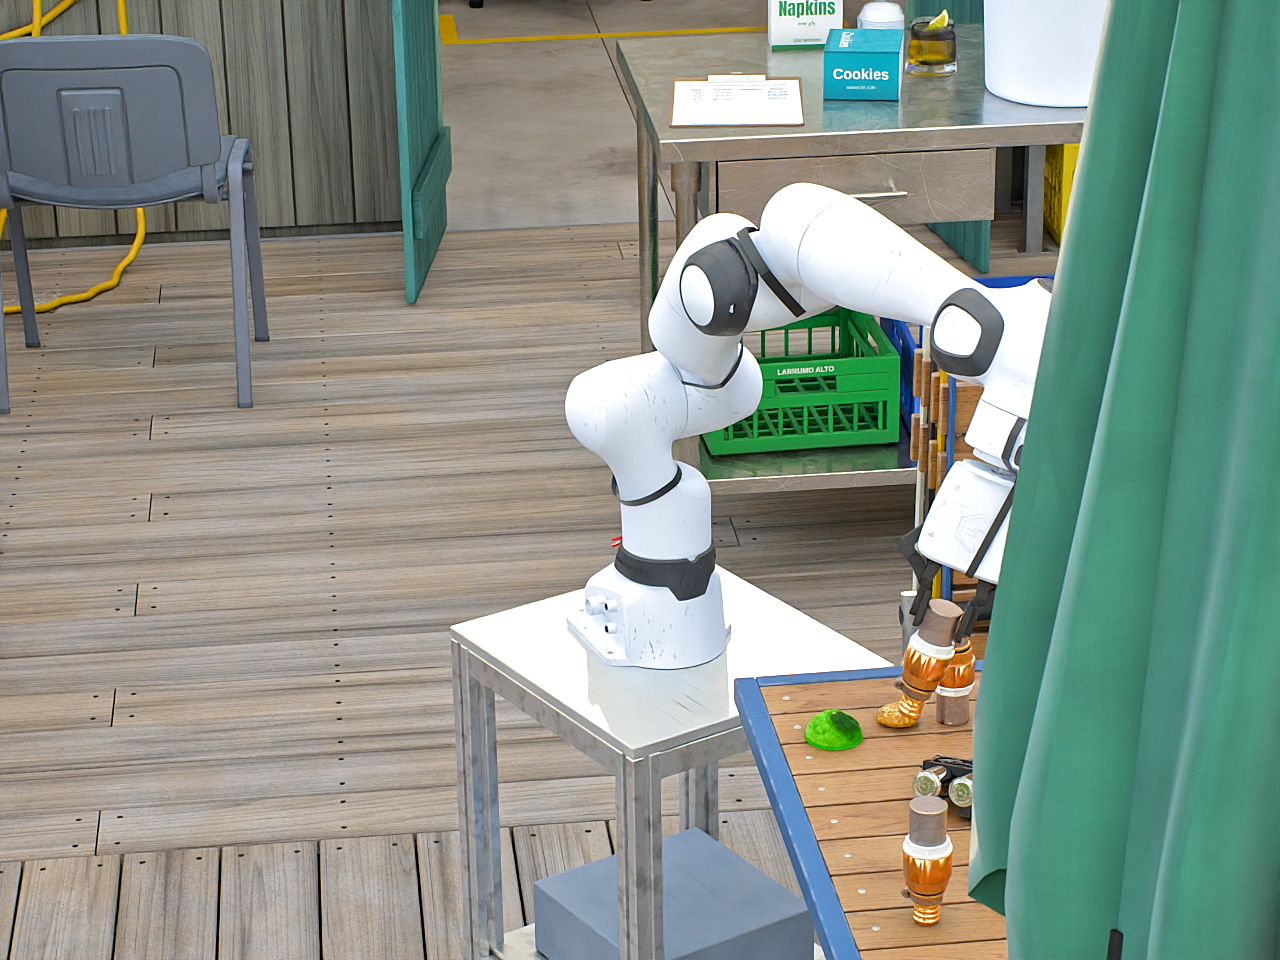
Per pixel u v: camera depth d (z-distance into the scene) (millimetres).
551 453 6132
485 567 5612
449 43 9261
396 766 4889
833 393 5418
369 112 7390
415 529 5785
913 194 5167
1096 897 1907
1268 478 1720
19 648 5328
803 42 5618
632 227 7516
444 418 6325
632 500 3728
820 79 5421
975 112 5199
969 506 3062
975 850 2049
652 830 3655
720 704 3701
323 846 4650
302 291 7105
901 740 3311
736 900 3977
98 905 4499
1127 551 1828
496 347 6722
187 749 4958
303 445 6199
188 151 6164
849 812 3163
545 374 6557
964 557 3069
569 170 7983
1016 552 1934
